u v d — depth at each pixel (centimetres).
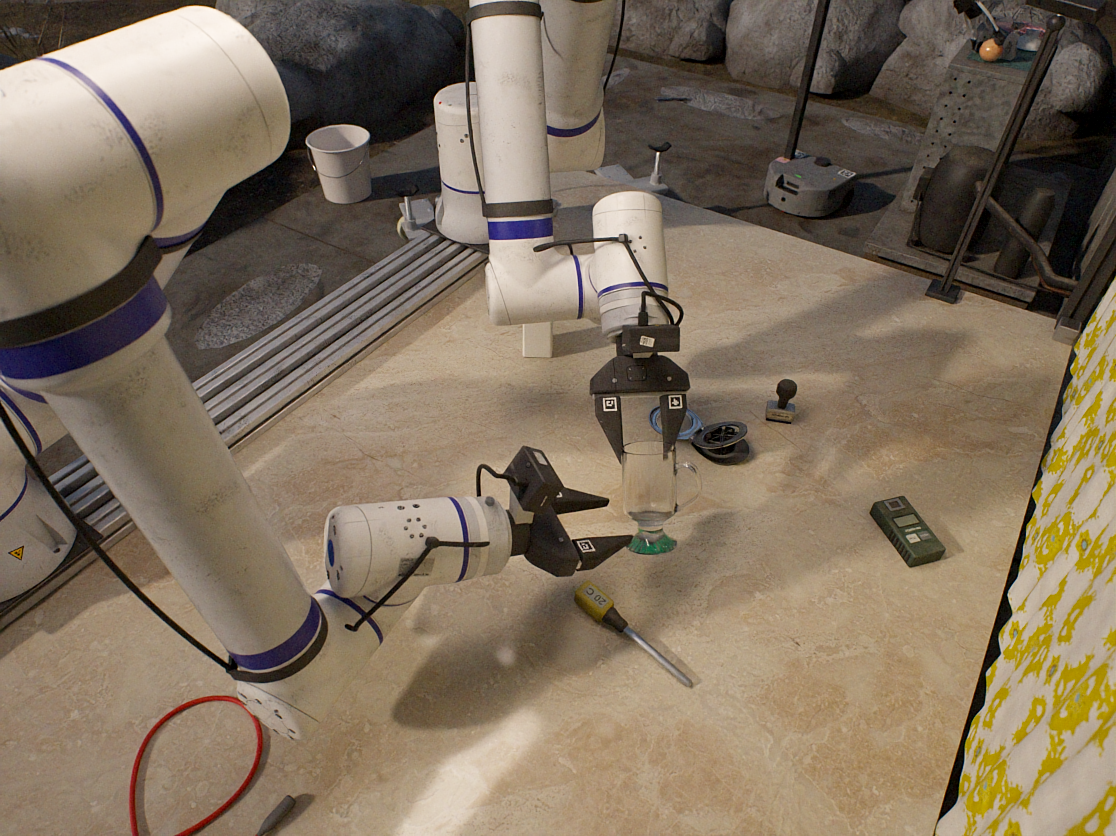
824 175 344.8
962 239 155.6
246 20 394.2
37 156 48.3
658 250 106.3
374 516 83.0
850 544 116.8
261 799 88.9
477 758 92.8
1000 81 280.5
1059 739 65.2
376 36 415.1
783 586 111.2
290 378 136.0
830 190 336.9
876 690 99.8
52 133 49.2
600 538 96.3
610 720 96.5
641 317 98.5
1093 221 316.4
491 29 104.6
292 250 322.8
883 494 124.1
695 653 103.3
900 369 146.8
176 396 61.9
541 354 146.6
